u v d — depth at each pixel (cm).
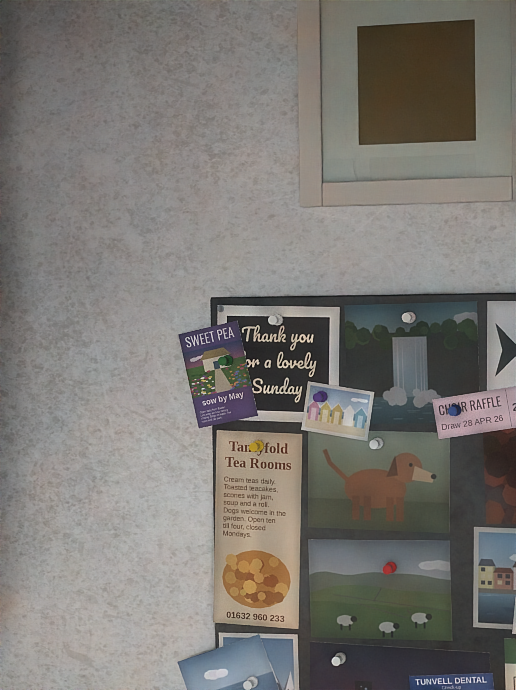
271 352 180.9
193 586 185.6
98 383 188.1
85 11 187.4
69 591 189.7
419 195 175.0
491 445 174.5
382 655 178.3
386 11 176.3
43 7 188.8
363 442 178.3
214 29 183.2
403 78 176.3
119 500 187.8
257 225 182.4
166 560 186.4
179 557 185.9
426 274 177.4
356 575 178.9
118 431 187.6
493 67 173.3
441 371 175.7
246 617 182.4
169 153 185.0
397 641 177.8
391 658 178.0
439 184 174.4
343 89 177.8
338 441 179.0
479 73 173.7
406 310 176.6
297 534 180.6
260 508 181.7
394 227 178.2
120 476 187.6
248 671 182.5
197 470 185.1
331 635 179.8
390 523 177.7
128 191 186.5
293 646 181.0
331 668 179.9
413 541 177.0
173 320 185.4
